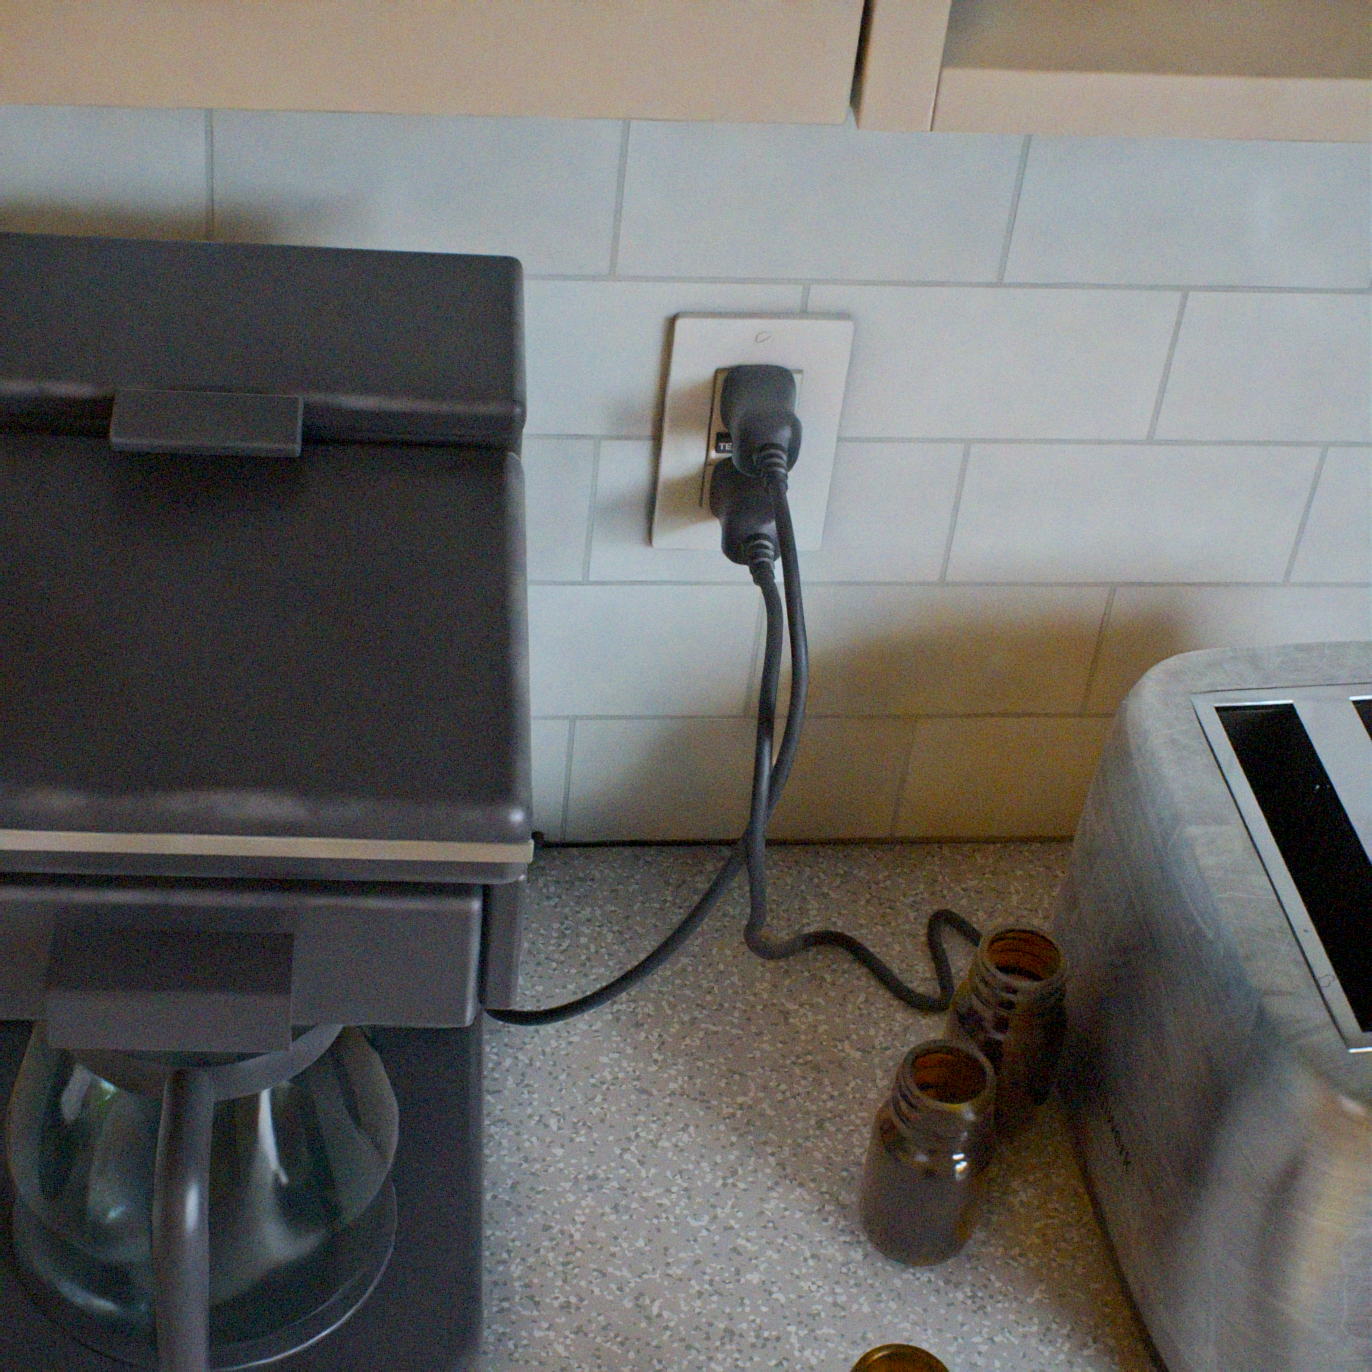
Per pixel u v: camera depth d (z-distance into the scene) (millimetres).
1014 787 1324
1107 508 1221
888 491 1202
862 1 687
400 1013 892
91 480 937
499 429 967
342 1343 1054
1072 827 1346
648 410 1162
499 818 844
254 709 864
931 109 708
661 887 1302
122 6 667
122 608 892
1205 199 1124
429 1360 1052
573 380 1148
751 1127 1204
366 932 868
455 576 918
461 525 937
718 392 1150
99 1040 854
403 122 1064
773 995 1260
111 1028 851
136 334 971
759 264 1122
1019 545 1229
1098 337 1162
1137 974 1117
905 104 706
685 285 1124
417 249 1101
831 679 1268
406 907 863
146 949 856
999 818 1336
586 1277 1140
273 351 971
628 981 1171
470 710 872
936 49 697
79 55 674
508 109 696
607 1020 1240
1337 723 1131
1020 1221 1180
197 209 1079
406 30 679
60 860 844
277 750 851
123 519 924
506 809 845
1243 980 1031
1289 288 1156
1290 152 1114
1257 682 1147
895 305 1141
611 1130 1196
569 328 1132
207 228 1085
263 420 942
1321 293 1159
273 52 679
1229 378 1183
